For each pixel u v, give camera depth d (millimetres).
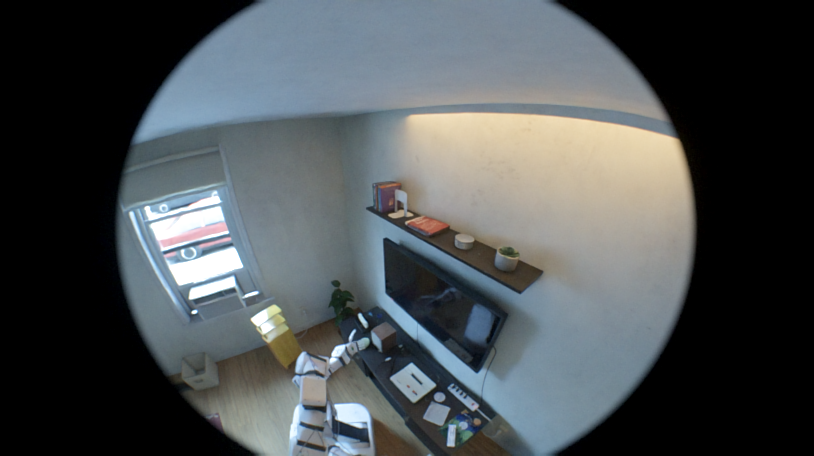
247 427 1221
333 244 2195
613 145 481
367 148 1515
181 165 1139
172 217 1282
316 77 388
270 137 1483
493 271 771
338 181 1971
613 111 447
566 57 204
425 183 1156
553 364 800
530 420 953
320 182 1873
